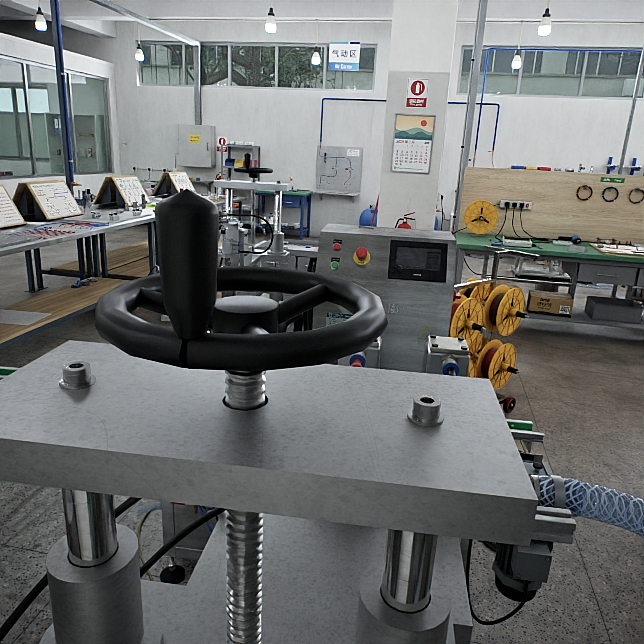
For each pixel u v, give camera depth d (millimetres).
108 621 291
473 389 286
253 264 1792
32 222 4337
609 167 8402
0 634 359
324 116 9154
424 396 254
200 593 365
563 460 2909
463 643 355
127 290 246
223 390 271
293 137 9356
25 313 4140
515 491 201
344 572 389
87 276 5489
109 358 303
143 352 195
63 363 293
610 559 2201
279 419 245
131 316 207
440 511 203
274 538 419
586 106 8327
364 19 7250
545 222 5160
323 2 7210
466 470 213
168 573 1980
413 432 239
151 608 341
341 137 9193
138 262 6038
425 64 5112
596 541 2301
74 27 8743
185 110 9607
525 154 8688
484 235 5181
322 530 431
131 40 9457
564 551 2233
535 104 8461
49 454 218
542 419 3355
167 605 354
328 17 7250
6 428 226
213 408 252
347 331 207
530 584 1536
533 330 5083
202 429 233
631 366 4304
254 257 1846
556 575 2102
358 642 285
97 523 284
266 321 239
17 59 7547
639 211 4970
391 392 278
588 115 8356
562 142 8532
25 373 279
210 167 9600
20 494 2418
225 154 9681
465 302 2970
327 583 378
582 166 8570
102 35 9311
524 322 5316
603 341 4870
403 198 5495
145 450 215
